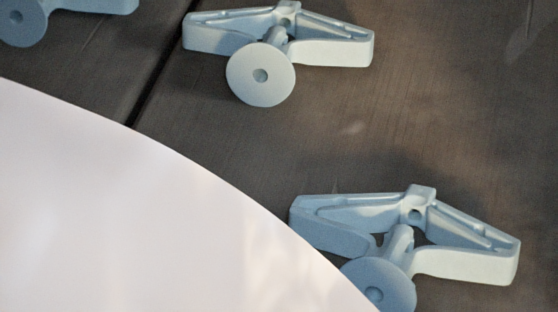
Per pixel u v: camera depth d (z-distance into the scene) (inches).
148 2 15.38
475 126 13.54
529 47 14.69
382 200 12.17
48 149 8.30
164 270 8.50
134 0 15.02
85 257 8.29
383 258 10.97
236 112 13.70
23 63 14.39
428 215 12.01
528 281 11.75
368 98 13.91
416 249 11.53
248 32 14.59
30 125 8.32
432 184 12.80
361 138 13.37
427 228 12.07
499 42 14.77
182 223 8.54
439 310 11.46
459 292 11.63
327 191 12.71
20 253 8.10
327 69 14.33
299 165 13.02
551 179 12.87
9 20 14.53
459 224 11.83
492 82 14.15
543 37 14.85
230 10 14.64
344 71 14.30
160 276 8.48
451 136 13.40
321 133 13.43
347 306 8.81
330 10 15.27
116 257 8.37
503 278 11.51
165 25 15.01
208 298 8.61
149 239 8.46
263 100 13.74
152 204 8.48
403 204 12.15
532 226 12.33
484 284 11.72
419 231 12.27
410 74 14.26
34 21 14.46
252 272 8.69
